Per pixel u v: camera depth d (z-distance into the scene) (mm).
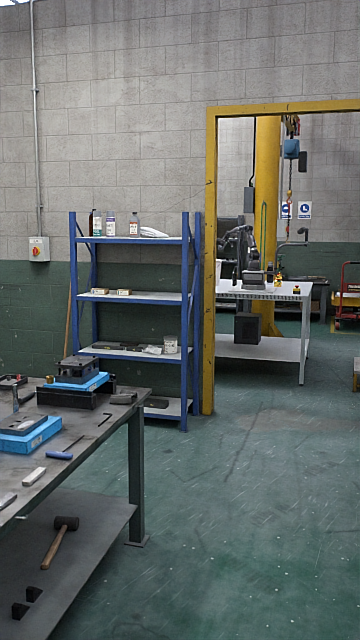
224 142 9041
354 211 8664
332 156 8620
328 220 8794
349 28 3688
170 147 4153
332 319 8680
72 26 4207
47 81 4335
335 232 8794
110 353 4139
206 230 4177
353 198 8637
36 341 4750
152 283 4371
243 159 9002
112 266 4441
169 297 4047
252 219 9121
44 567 2126
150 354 4114
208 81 3997
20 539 2333
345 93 3760
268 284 5867
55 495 2705
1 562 2176
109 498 2679
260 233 6306
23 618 1872
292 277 8750
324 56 3759
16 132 4480
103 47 4168
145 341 4469
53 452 1840
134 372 4542
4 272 4725
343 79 3749
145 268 4366
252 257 5284
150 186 4245
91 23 4163
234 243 9269
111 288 4475
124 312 4478
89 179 4373
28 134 4454
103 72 4200
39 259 4503
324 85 3788
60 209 4485
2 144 4532
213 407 4526
